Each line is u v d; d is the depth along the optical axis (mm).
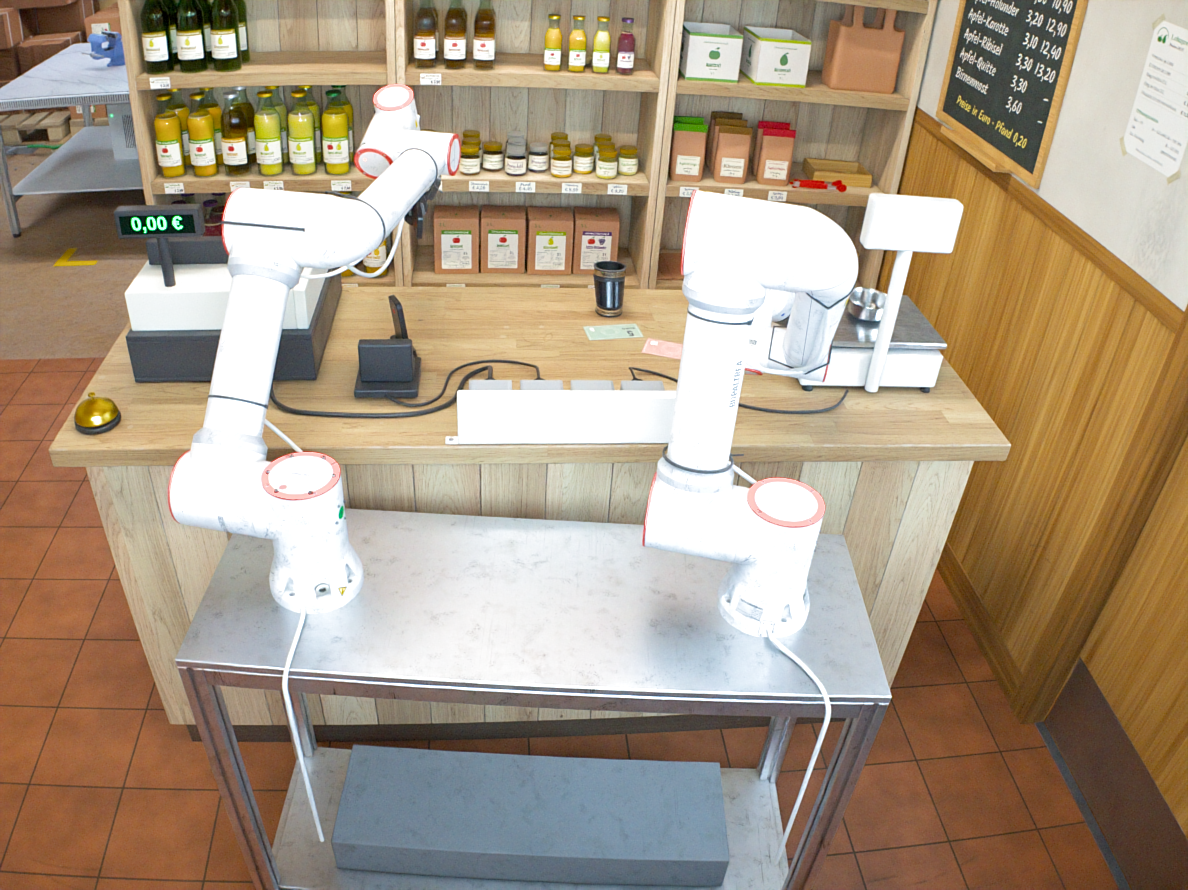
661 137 2920
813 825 1586
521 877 1787
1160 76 1780
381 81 2718
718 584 1546
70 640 2376
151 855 1901
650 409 1654
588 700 1367
